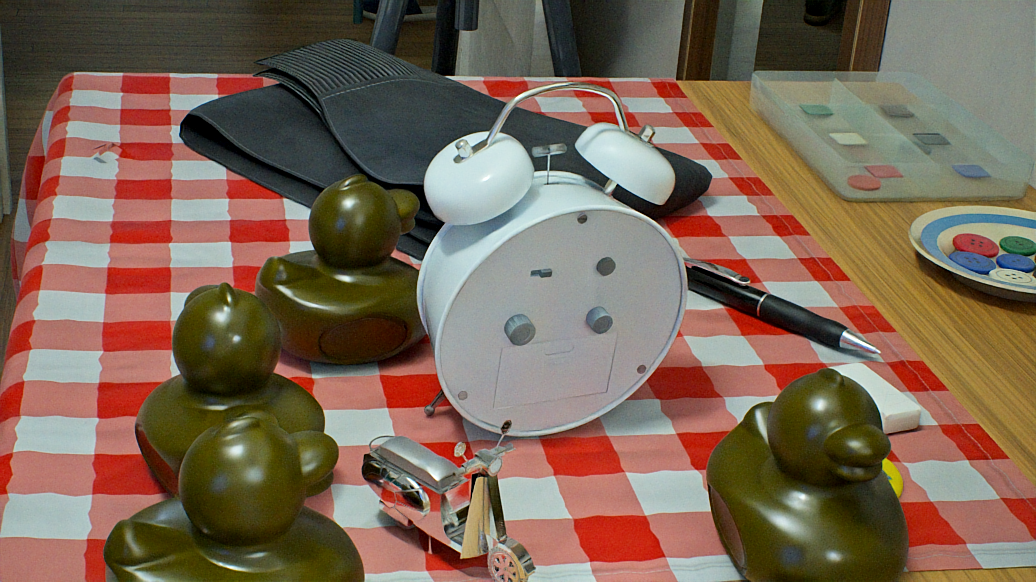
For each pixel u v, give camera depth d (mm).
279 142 995
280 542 553
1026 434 756
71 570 604
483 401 697
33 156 1173
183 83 1129
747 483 619
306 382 751
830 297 880
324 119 1018
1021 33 1121
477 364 684
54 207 910
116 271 845
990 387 797
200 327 625
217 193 953
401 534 643
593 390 720
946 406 774
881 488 624
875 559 598
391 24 1431
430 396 747
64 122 1037
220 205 936
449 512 619
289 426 630
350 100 1028
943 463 725
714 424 742
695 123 1133
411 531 645
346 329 749
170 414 635
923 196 1029
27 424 694
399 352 768
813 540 597
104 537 626
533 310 680
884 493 622
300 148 988
